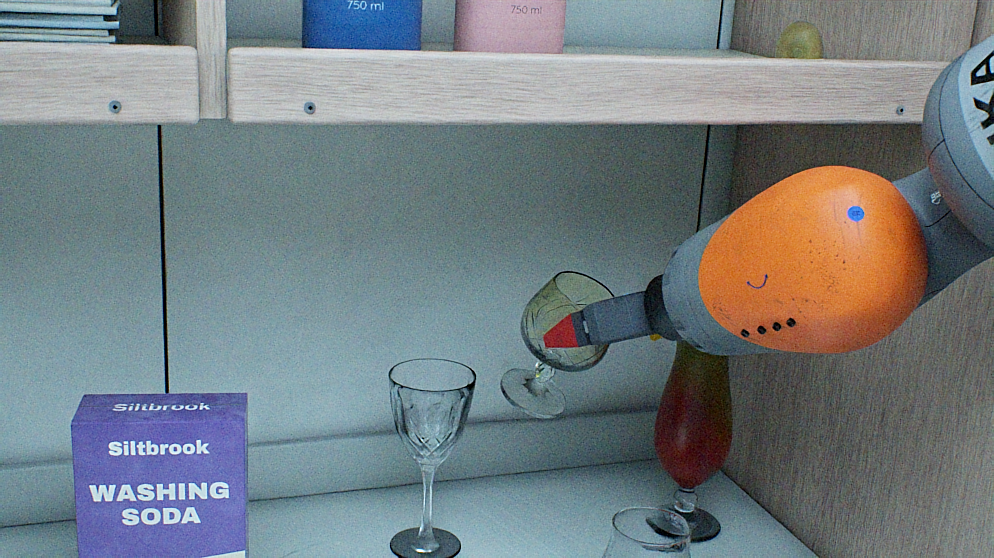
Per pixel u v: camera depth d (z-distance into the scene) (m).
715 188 1.261
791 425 1.173
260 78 0.726
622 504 1.214
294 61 0.729
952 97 0.666
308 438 1.185
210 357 1.132
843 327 0.762
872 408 1.048
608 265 1.246
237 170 1.087
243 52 0.718
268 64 0.725
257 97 0.728
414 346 1.199
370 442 1.197
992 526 0.913
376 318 1.176
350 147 1.116
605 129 1.198
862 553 1.072
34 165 1.027
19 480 1.090
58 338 1.079
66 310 1.073
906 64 0.880
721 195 1.266
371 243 1.151
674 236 1.262
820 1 1.062
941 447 0.964
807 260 0.755
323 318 1.158
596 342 0.930
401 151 1.133
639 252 1.254
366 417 1.205
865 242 0.738
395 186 1.142
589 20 1.157
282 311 1.142
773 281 0.778
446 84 0.766
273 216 1.111
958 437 0.945
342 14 0.834
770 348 0.836
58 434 1.105
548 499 1.215
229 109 0.729
